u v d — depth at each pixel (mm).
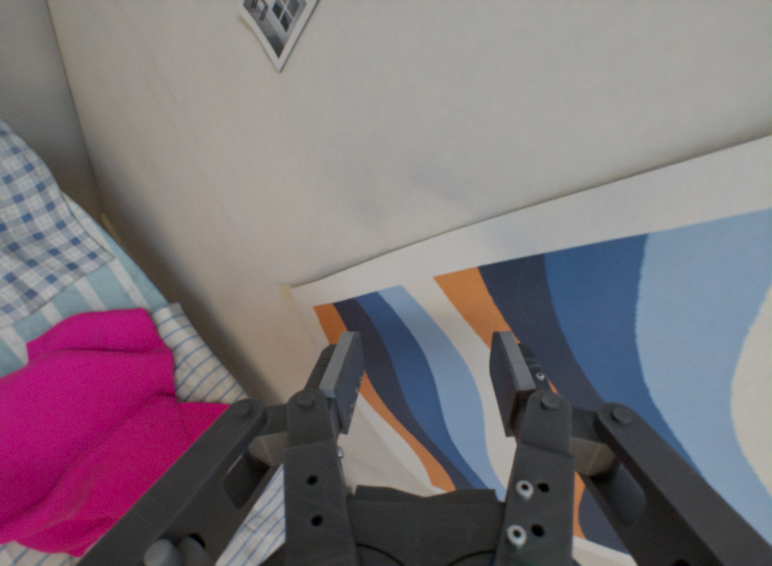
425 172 141
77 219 378
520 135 108
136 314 394
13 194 333
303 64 147
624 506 68
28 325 328
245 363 621
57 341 328
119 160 470
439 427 256
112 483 334
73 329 339
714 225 78
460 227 146
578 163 101
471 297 161
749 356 90
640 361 117
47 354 312
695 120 75
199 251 421
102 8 242
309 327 296
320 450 66
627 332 115
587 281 116
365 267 196
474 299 161
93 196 796
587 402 146
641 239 94
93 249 386
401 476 404
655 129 82
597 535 200
